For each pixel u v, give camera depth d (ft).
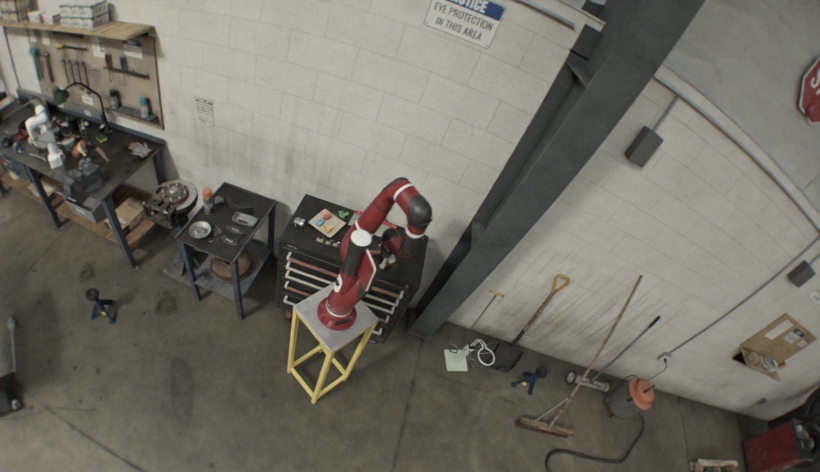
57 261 7.969
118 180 6.904
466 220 7.686
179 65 6.382
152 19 5.625
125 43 6.046
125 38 5.182
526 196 5.312
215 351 8.068
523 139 5.858
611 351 9.780
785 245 5.279
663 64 4.191
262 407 7.554
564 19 4.251
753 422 10.917
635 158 5.307
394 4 4.847
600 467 8.383
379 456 7.519
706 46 3.974
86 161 6.812
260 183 8.390
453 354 9.841
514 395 9.440
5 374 5.579
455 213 7.627
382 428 7.991
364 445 7.611
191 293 8.848
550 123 5.465
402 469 7.431
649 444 9.195
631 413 9.010
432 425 8.334
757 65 3.669
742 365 8.658
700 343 8.462
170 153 8.348
